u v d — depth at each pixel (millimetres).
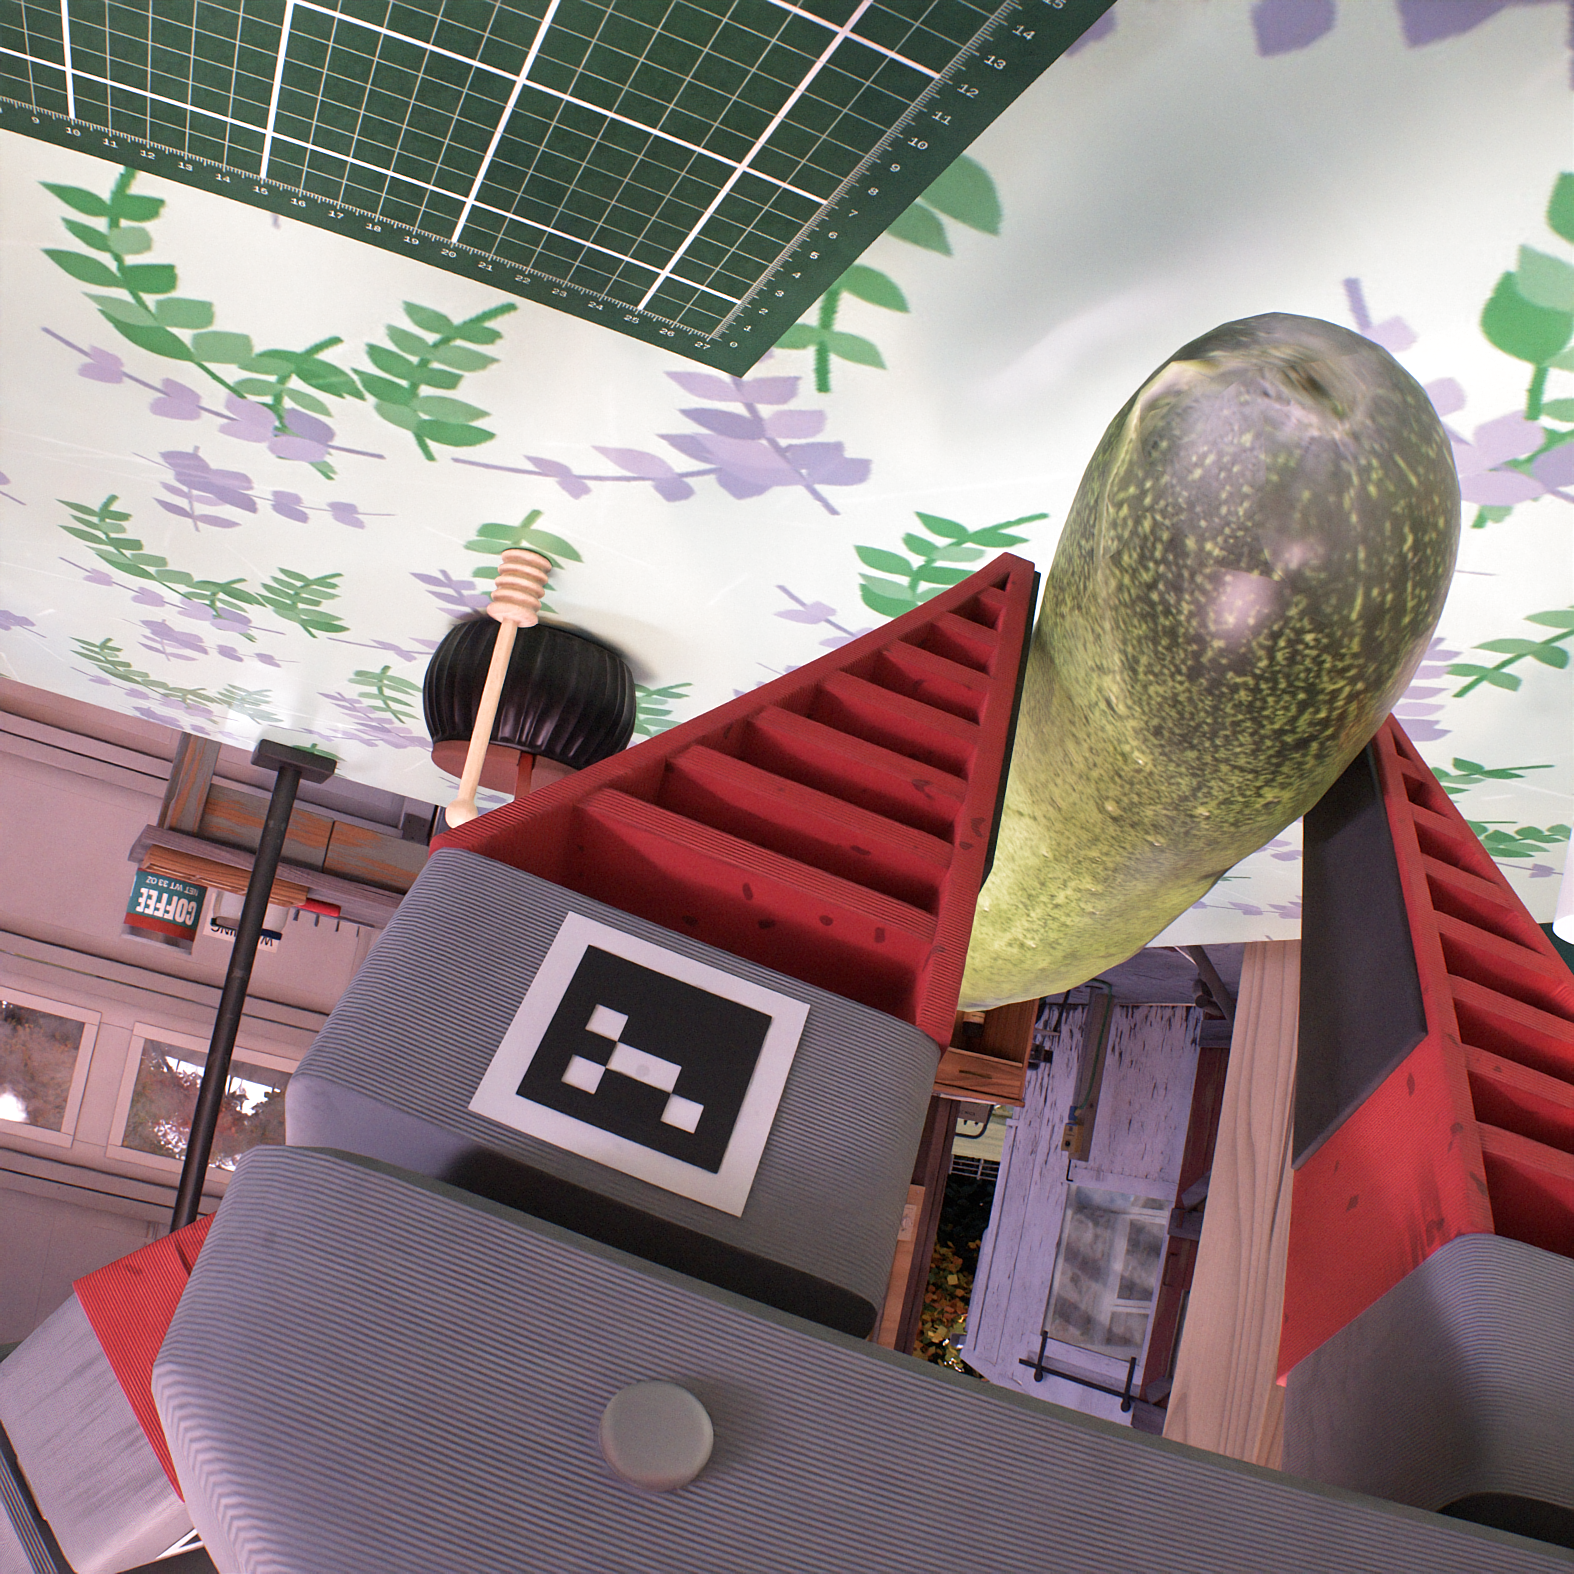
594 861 110
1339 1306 111
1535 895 725
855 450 406
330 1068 84
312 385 429
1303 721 123
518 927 95
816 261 312
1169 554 116
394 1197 71
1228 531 111
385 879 2621
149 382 445
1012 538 441
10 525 626
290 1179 71
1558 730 489
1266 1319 1336
